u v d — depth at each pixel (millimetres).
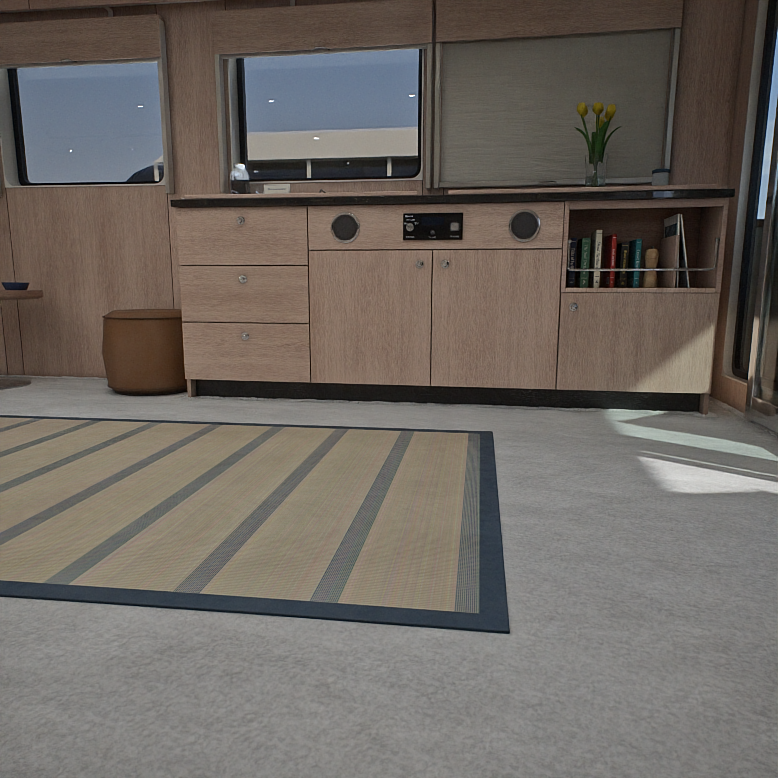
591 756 693
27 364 3475
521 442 2065
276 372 2730
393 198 2513
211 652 884
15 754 696
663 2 2656
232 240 2663
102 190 3243
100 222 3273
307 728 734
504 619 963
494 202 2476
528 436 2148
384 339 2632
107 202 3249
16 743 712
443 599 1023
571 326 2505
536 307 2514
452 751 699
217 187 3146
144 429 2211
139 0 2947
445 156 2933
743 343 2702
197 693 796
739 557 1201
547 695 794
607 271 2583
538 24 2742
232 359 2752
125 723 743
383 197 2519
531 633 934
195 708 769
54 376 3462
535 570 1140
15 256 3379
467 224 2503
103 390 3045
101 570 1125
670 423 2360
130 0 2953
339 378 2690
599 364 2512
